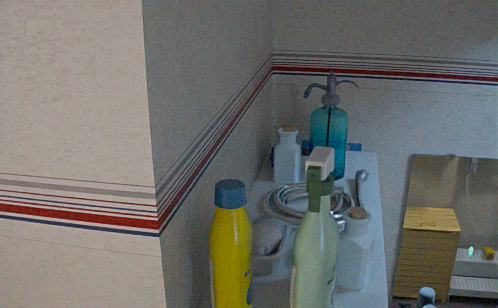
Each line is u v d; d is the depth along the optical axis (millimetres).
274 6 1209
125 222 550
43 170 546
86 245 572
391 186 1328
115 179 532
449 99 1214
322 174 567
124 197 538
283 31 1232
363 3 1171
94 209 552
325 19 1202
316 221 624
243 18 895
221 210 611
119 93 494
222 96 785
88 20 472
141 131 505
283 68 1266
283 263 827
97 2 463
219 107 772
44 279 608
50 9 475
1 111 528
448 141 1253
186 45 594
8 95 519
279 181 1116
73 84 500
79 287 601
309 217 629
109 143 517
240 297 632
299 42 1234
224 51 777
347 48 1218
